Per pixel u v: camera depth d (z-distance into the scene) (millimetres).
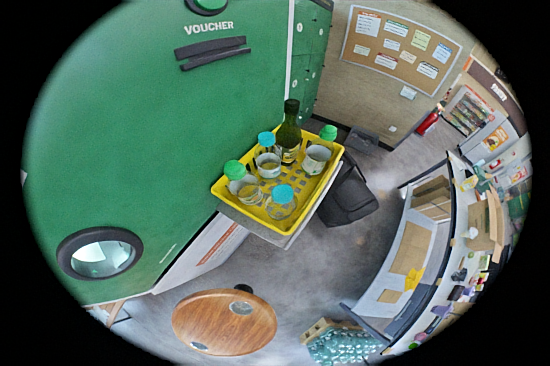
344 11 476
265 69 228
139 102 98
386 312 459
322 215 1057
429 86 704
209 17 70
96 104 55
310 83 1209
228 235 618
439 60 401
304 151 520
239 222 378
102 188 96
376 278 719
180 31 67
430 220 952
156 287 248
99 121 67
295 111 277
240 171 232
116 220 124
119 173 115
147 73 82
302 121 1740
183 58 100
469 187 418
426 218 972
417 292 289
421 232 891
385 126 1479
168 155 179
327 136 283
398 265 748
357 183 951
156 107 121
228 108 229
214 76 158
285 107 274
